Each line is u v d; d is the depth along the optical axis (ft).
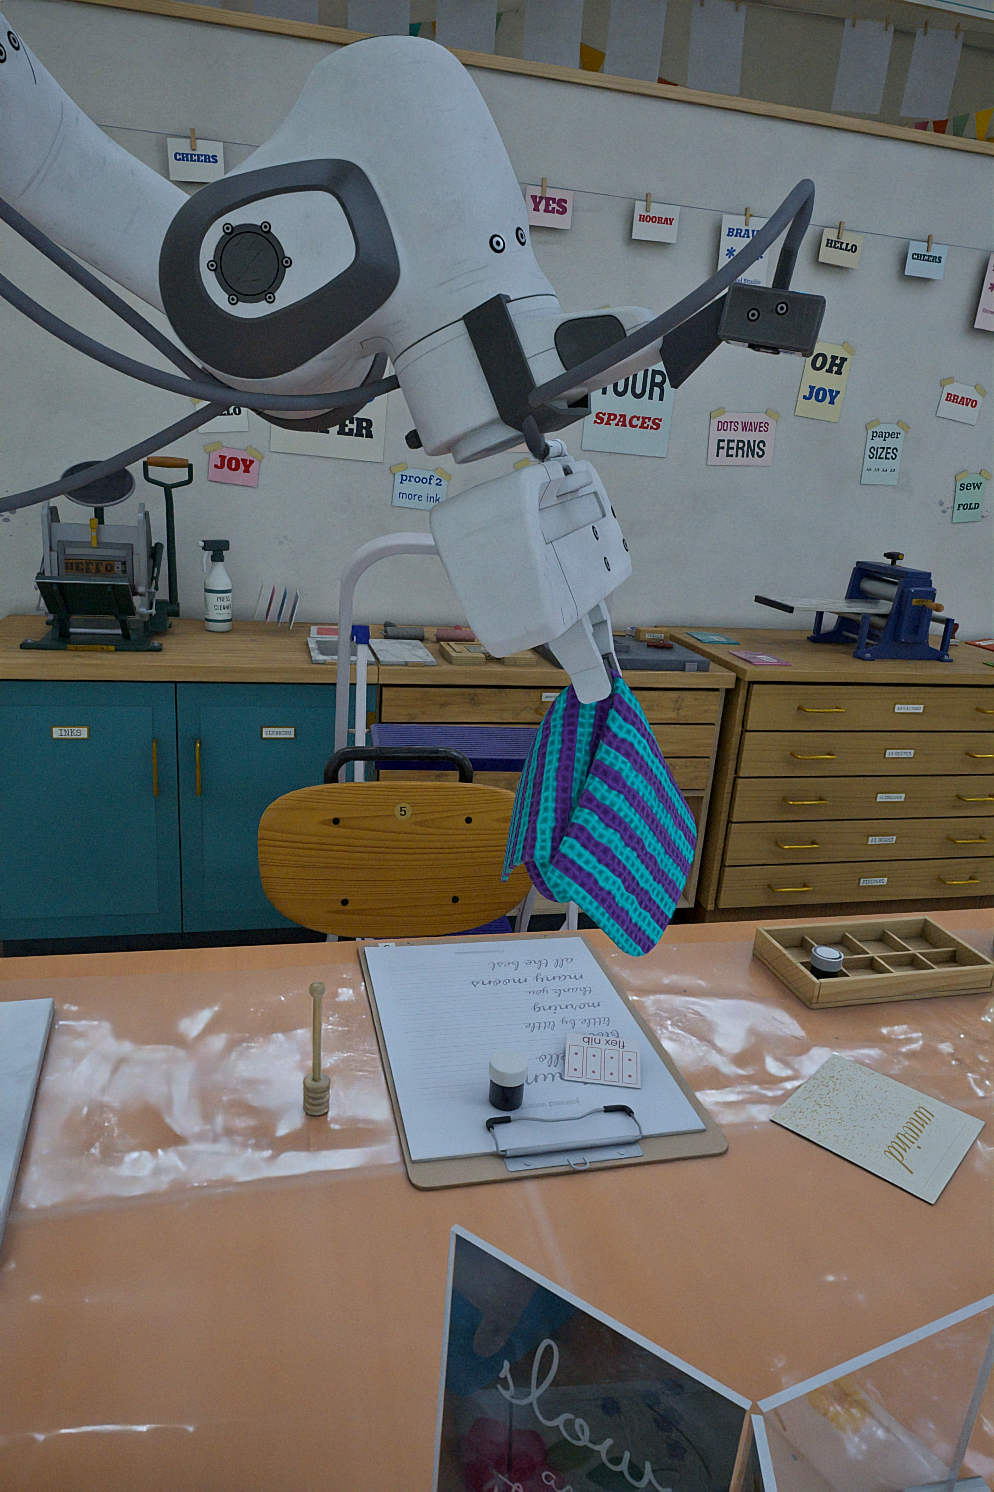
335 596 8.850
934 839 8.850
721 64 11.532
